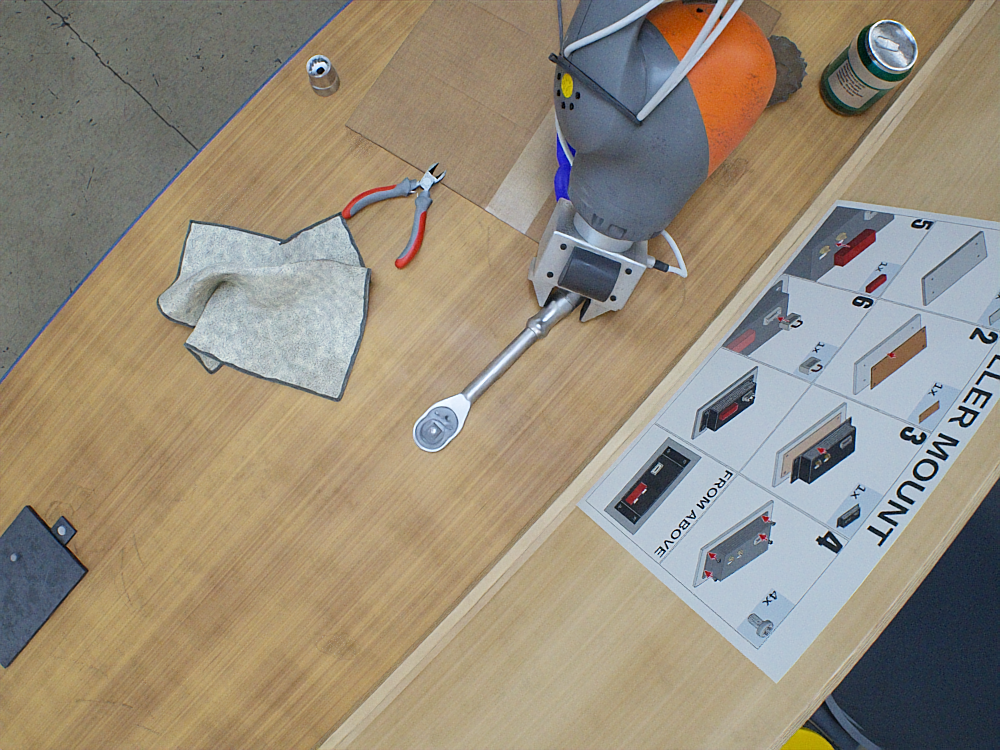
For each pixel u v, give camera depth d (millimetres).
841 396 605
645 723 530
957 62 770
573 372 791
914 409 543
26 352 793
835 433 585
